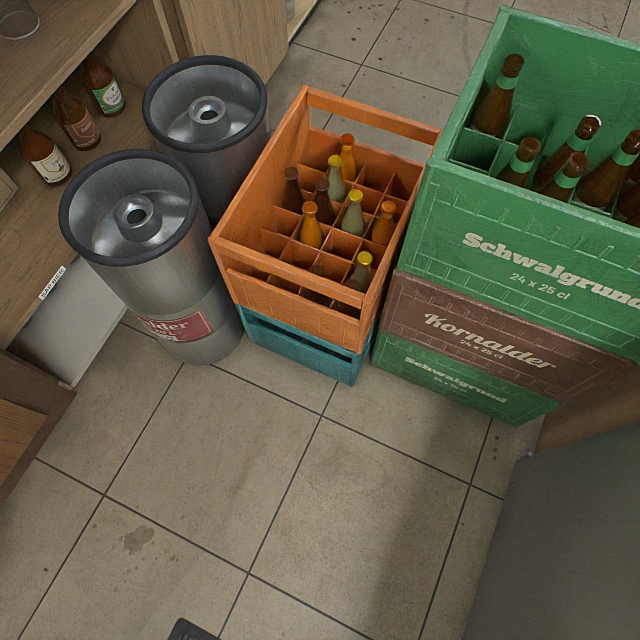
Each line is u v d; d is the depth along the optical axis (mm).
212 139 966
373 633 1068
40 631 1077
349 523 1154
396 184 1111
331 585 1105
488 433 1232
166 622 1081
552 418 1186
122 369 1308
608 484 728
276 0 1420
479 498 1172
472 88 615
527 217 579
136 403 1272
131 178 932
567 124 775
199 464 1211
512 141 848
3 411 973
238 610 1088
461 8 1844
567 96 735
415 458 1212
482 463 1204
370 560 1123
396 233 844
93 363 1316
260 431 1240
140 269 817
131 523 1160
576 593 691
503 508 1129
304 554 1130
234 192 1009
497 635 882
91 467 1211
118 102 1142
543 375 915
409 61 1739
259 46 1434
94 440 1236
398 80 1704
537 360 873
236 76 987
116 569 1122
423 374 1193
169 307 963
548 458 992
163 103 987
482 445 1222
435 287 803
